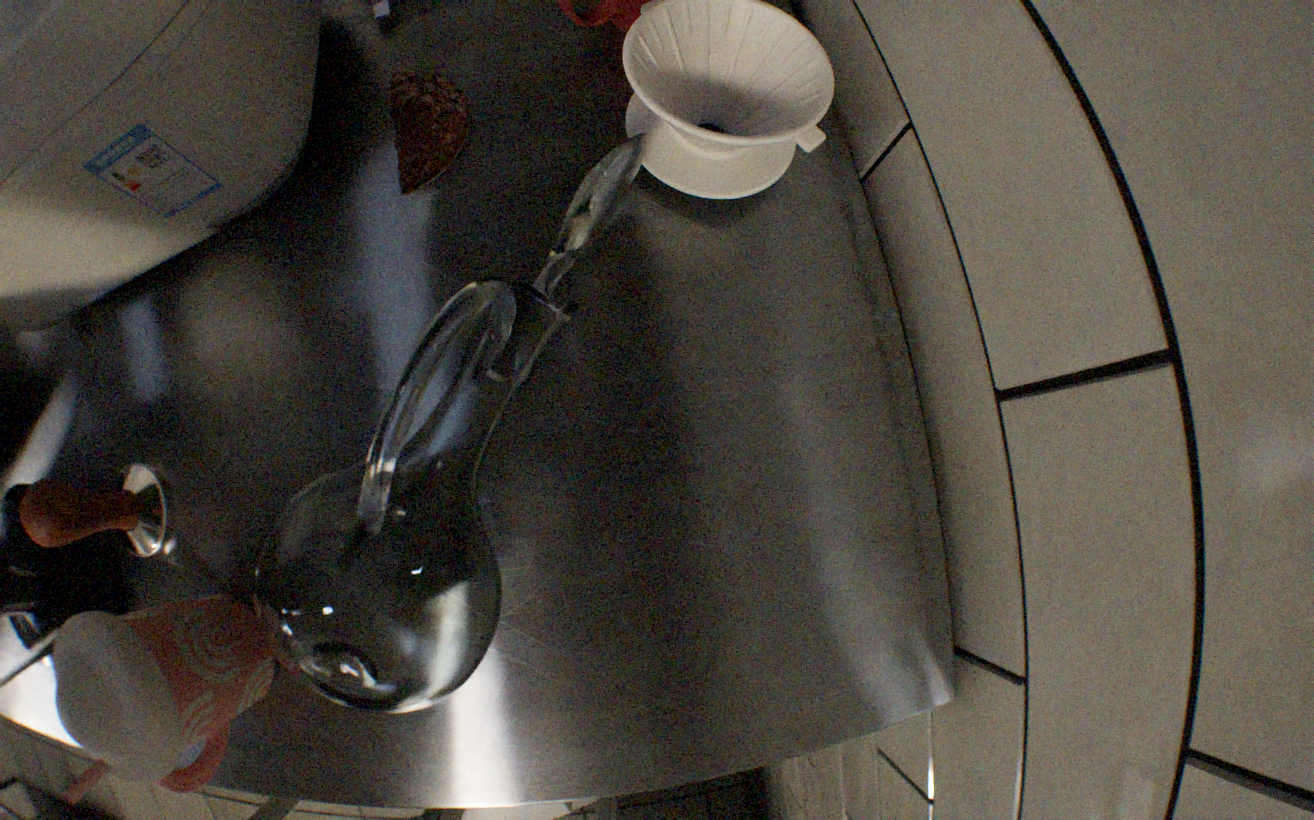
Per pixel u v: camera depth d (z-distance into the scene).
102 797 0.798
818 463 0.260
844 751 0.463
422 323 0.255
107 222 0.164
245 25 0.151
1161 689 0.119
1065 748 0.166
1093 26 0.114
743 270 0.272
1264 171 0.073
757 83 0.249
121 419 0.230
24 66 0.069
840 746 0.474
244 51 0.156
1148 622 0.131
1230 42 0.067
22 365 0.222
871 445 0.264
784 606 0.249
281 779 0.208
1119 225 0.134
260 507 0.233
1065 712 0.171
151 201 0.172
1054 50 0.138
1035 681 0.195
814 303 0.273
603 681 0.236
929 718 0.299
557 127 0.277
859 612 0.251
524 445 0.251
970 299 0.232
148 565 0.219
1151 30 0.093
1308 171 0.058
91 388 0.229
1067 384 0.176
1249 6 0.055
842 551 0.255
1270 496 0.084
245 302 0.248
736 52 0.242
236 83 0.161
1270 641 0.076
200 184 0.184
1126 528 0.146
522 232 0.266
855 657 0.247
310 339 0.249
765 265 0.274
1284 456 0.079
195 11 0.119
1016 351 0.202
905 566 0.256
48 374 0.225
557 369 0.257
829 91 0.213
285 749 0.212
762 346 0.267
